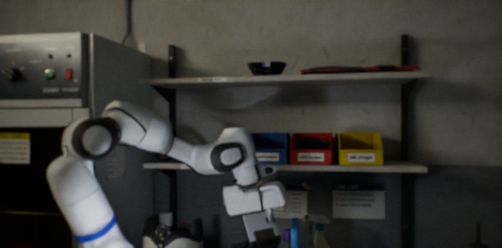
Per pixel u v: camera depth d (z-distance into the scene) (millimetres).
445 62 1780
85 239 1144
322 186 1884
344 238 1870
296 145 1829
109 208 1149
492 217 1755
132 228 1801
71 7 2101
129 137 1172
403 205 1776
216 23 1963
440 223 1794
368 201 1843
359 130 1850
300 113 1897
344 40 1856
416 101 1804
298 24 1892
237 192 1404
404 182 1773
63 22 2110
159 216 1840
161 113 2021
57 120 1499
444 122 1784
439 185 1792
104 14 2068
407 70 1576
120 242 1133
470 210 1771
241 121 1949
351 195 1856
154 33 2021
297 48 1895
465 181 1772
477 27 1754
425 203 1804
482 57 1752
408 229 1819
